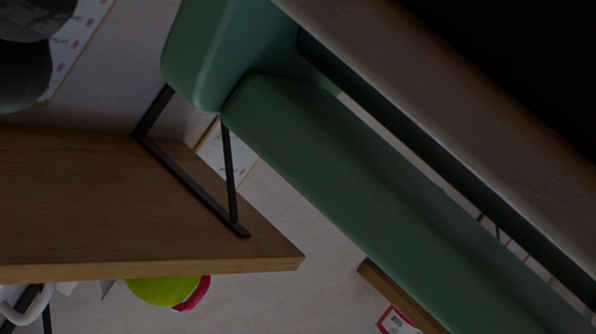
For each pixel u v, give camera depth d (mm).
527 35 211
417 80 210
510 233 435
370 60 214
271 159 452
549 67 210
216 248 1325
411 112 212
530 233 427
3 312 1194
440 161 442
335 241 2133
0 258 1028
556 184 200
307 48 463
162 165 1427
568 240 200
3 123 1253
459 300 423
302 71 487
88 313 1685
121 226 1224
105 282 1357
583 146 208
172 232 1288
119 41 1302
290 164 449
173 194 1375
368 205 436
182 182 1416
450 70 208
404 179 458
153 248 1227
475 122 206
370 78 215
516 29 212
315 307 2293
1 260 1026
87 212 1202
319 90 491
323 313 2347
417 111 211
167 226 1293
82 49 1260
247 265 1369
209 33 431
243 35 438
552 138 203
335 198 441
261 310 2117
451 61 208
